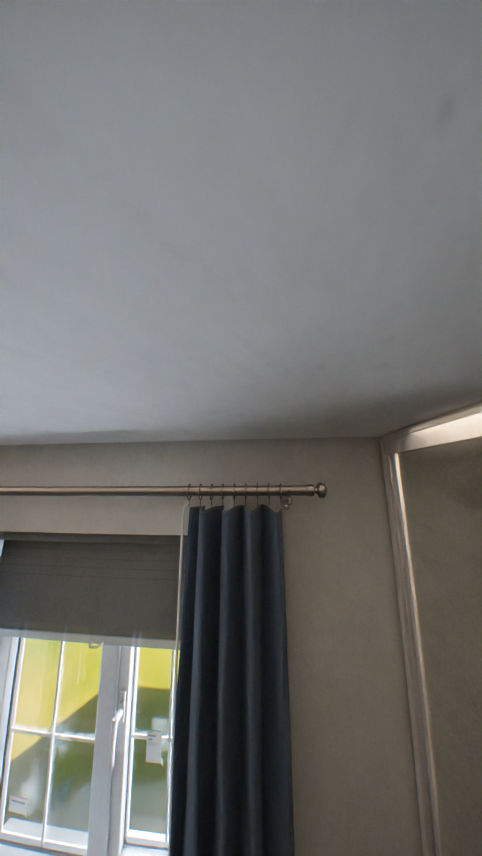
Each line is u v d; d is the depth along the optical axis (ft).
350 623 2.120
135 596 2.694
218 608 2.117
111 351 0.767
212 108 0.258
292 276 0.489
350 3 0.195
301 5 0.196
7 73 0.224
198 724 1.602
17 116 0.255
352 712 1.983
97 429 1.951
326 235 0.404
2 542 3.001
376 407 1.414
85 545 2.872
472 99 0.247
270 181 0.328
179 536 2.676
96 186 0.328
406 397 1.237
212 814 1.812
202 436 2.330
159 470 2.545
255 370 0.920
